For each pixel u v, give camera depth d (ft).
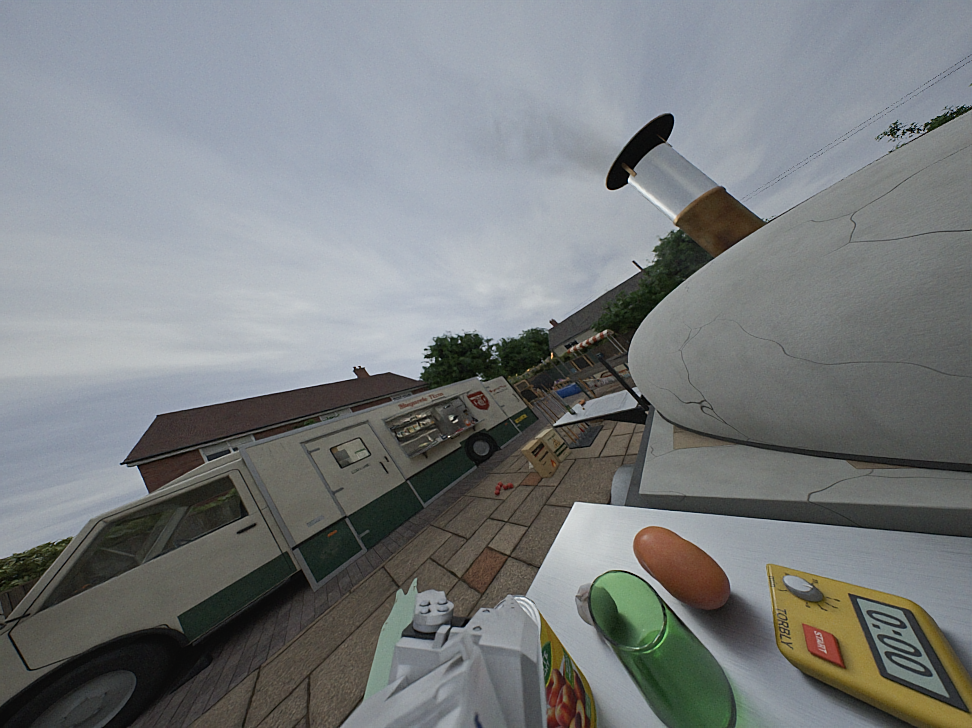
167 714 4.855
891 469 0.954
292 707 3.779
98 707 4.927
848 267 0.929
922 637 0.511
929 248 0.781
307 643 5.120
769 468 1.228
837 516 0.937
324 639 5.010
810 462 1.155
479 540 6.121
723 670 0.629
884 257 0.857
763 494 1.096
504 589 4.238
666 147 2.950
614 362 16.973
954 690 0.442
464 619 0.382
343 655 4.364
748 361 1.226
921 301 0.783
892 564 0.685
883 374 0.873
